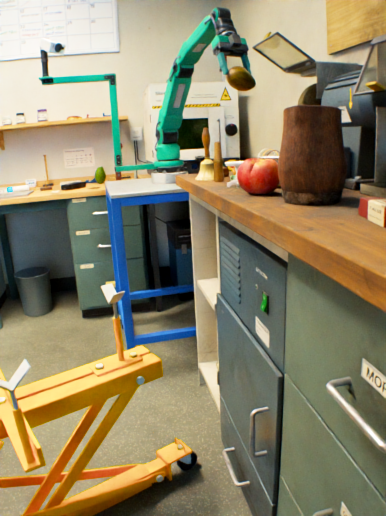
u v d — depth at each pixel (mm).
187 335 1832
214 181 1221
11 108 2604
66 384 975
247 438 1022
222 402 1271
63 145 2743
